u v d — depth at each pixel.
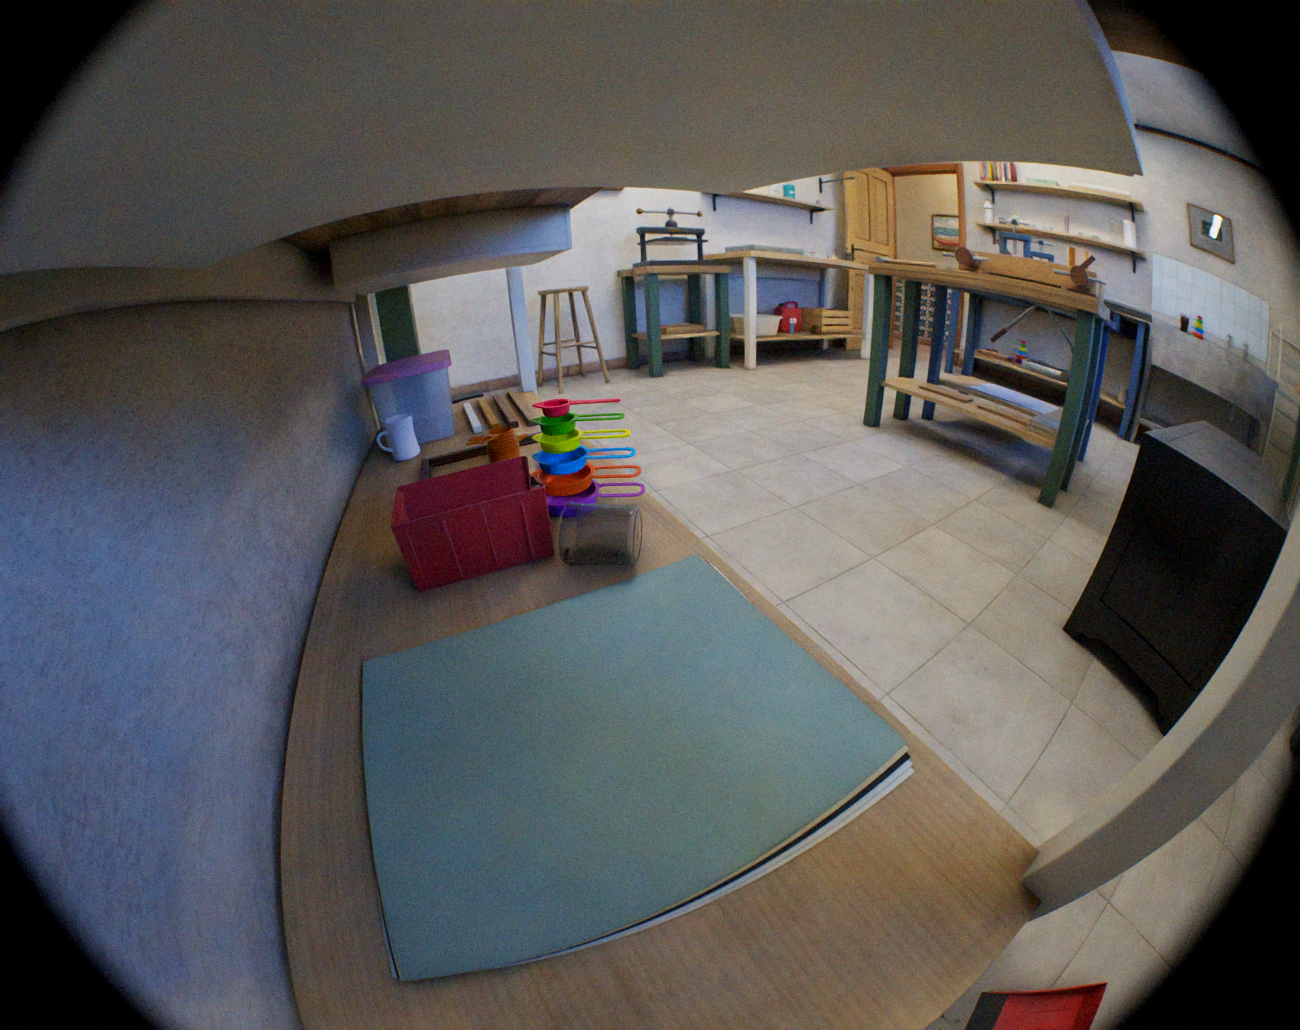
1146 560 0.425
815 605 0.849
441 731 0.390
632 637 0.511
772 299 3.499
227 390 0.441
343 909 0.204
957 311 2.785
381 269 0.831
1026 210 2.100
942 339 1.692
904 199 4.086
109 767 0.100
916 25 0.064
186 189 0.101
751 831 0.288
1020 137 0.117
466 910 0.225
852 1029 0.113
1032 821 0.337
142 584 0.217
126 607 0.187
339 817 0.289
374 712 0.404
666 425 1.920
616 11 0.087
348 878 0.234
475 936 0.205
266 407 0.581
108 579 0.170
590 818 0.311
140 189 0.068
